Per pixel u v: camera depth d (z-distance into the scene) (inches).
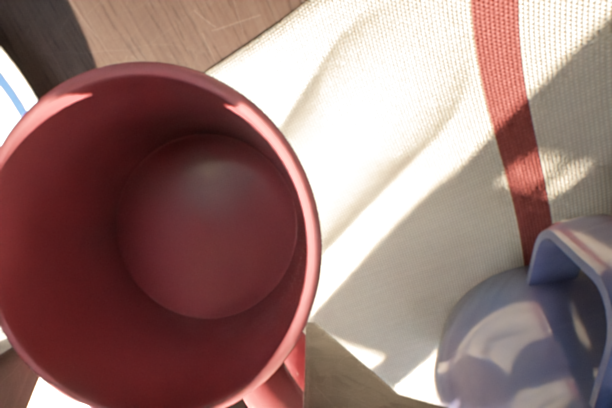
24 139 3.74
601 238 5.63
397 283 10.34
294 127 8.90
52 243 5.42
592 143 7.37
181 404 4.48
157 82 3.39
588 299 6.90
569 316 6.87
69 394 4.56
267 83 8.50
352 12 7.29
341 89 8.13
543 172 7.84
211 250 7.14
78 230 6.06
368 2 7.13
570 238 5.99
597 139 7.31
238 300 7.37
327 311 11.48
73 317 5.57
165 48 8.67
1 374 4.66
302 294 3.65
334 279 10.85
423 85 7.63
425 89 7.66
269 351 4.14
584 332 6.60
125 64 3.17
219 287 7.36
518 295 7.73
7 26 9.25
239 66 8.45
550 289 7.37
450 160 8.27
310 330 4.30
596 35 6.60
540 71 7.00
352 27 7.43
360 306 11.07
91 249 6.53
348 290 10.91
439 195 8.76
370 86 7.93
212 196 6.79
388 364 11.84
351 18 7.35
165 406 4.53
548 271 7.32
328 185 9.46
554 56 6.85
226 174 6.59
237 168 6.51
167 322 7.21
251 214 6.74
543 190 8.02
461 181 8.43
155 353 5.98
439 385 9.14
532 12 6.63
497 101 7.42
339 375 3.33
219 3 7.85
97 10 8.55
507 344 7.41
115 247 7.41
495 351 7.58
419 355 11.34
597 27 6.56
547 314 7.11
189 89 3.42
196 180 6.75
